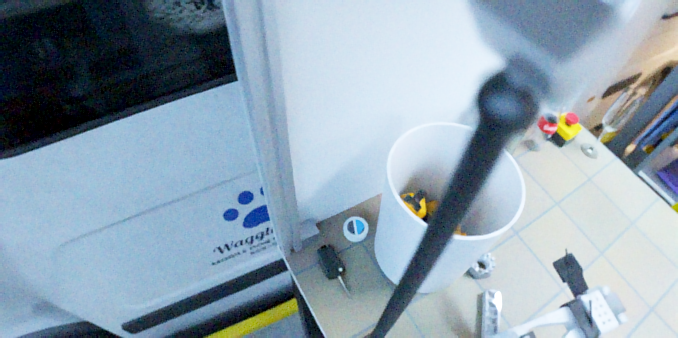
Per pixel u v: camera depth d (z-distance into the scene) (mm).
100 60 629
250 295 1469
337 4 387
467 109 730
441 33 512
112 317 1079
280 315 1376
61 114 556
